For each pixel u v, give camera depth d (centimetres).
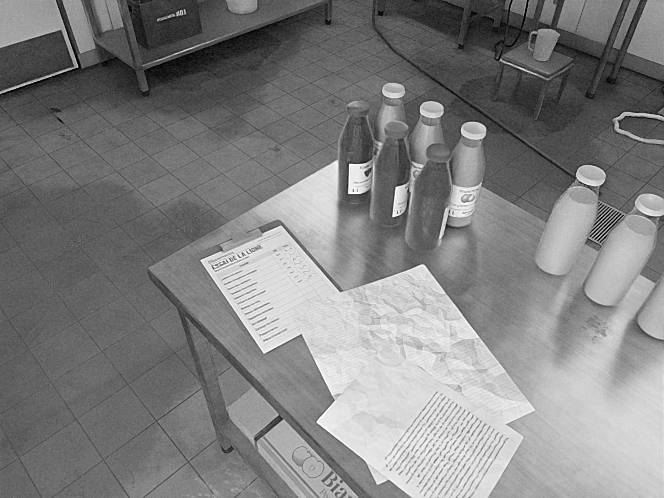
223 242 127.3
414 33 416.6
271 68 374.4
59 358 209.3
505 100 348.8
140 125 322.8
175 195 278.2
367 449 92.9
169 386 201.5
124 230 259.6
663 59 362.9
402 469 90.6
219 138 314.5
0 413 193.1
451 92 354.9
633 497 88.1
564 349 108.0
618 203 278.7
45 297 230.3
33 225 261.2
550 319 113.2
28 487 175.3
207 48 394.2
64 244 252.5
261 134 318.0
